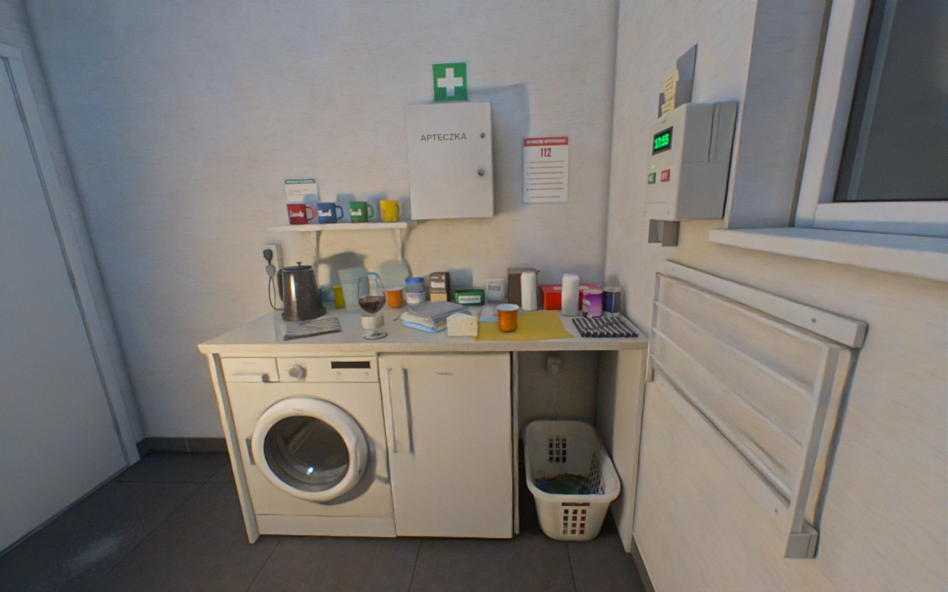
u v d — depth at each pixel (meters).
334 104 1.667
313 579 1.390
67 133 1.762
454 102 1.639
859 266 0.483
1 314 1.551
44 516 1.684
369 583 1.369
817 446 0.548
